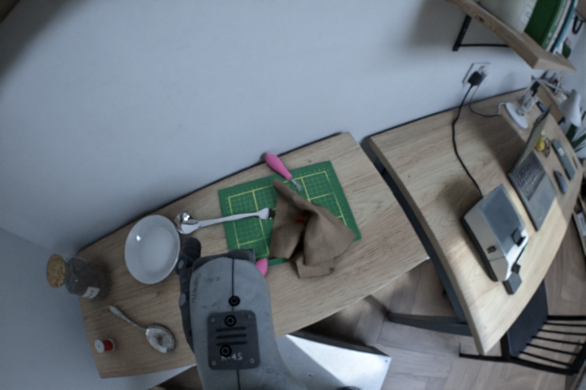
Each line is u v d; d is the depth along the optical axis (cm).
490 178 50.6
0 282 16.9
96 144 26.1
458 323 47.6
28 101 13.2
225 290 15.3
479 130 57.6
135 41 17.6
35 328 22.1
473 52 38.9
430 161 53.4
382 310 105.4
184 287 19.1
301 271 37.2
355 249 40.2
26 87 11.6
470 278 41.1
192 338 14.3
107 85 20.1
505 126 58.7
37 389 12.7
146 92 24.3
